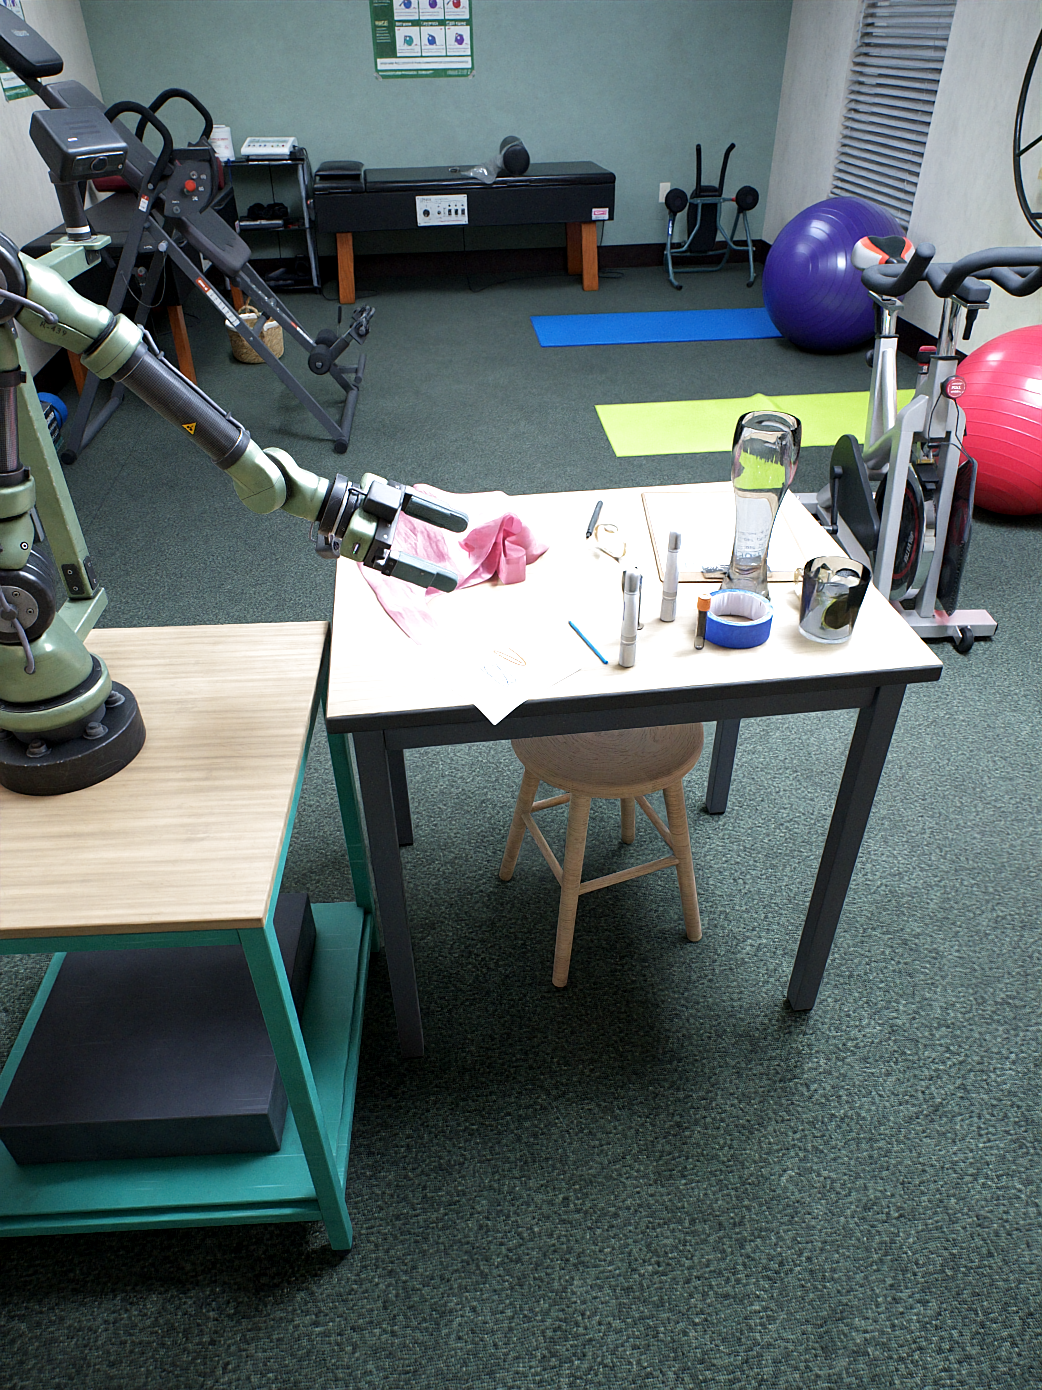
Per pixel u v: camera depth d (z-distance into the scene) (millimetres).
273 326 4733
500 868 1895
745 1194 1390
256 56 5551
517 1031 1619
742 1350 1228
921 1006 1649
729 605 1268
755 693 1161
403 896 1337
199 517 3315
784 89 5956
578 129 5988
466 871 1924
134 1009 1371
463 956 1750
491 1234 1349
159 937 905
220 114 5697
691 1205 1379
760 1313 1263
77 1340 1247
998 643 2592
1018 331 2988
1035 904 1834
